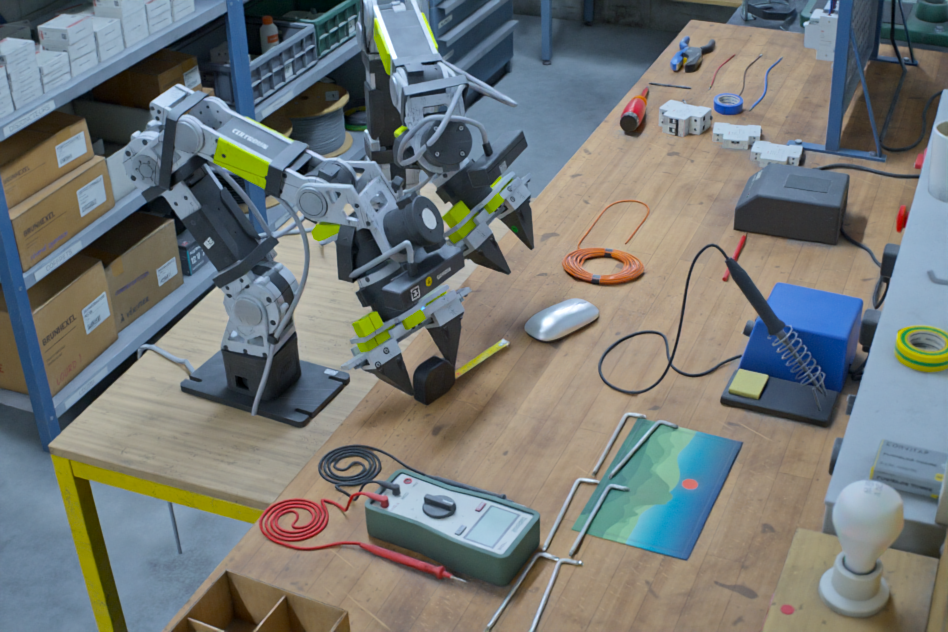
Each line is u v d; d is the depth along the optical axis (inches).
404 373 64.05
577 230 80.55
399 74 68.09
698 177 86.54
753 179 81.53
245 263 65.67
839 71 85.93
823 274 74.78
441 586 53.67
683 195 84.27
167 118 62.09
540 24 223.24
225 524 111.82
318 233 63.86
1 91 106.85
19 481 117.76
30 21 131.16
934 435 48.75
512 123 185.59
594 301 73.09
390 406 65.03
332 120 164.81
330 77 179.20
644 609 51.99
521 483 59.37
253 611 51.43
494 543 53.53
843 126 93.34
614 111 96.88
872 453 47.99
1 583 105.72
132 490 66.06
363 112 178.93
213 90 139.45
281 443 66.43
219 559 107.90
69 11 123.14
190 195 64.64
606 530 56.20
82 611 102.72
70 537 110.74
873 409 50.41
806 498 57.51
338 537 56.57
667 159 89.17
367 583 53.98
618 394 65.18
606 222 81.34
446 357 66.00
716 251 77.61
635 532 56.00
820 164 87.78
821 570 43.44
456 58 181.08
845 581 41.39
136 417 68.82
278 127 155.35
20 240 111.80
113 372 133.26
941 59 105.14
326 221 62.04
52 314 119.02
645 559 54.58
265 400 69.13
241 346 68.15
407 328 63.47
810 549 44.39
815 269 75.32
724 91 99.77
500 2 188.62
